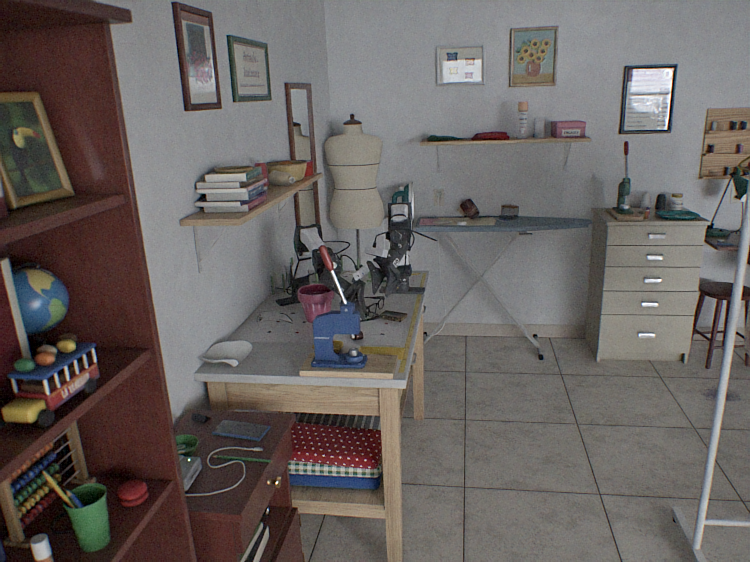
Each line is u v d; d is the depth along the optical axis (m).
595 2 3.462
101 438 1.237
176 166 1.831
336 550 2.263
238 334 2.260
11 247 1.127
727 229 3.744
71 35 0.984
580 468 2.690
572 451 2.819
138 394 1.188
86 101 1.016
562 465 2.717
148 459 1.235
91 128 1.030
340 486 2.128
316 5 3.497
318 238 2.197
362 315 2.066
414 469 2.736
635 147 3.676
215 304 2.128
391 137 3.876
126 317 1.137
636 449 2.811
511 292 4.079
